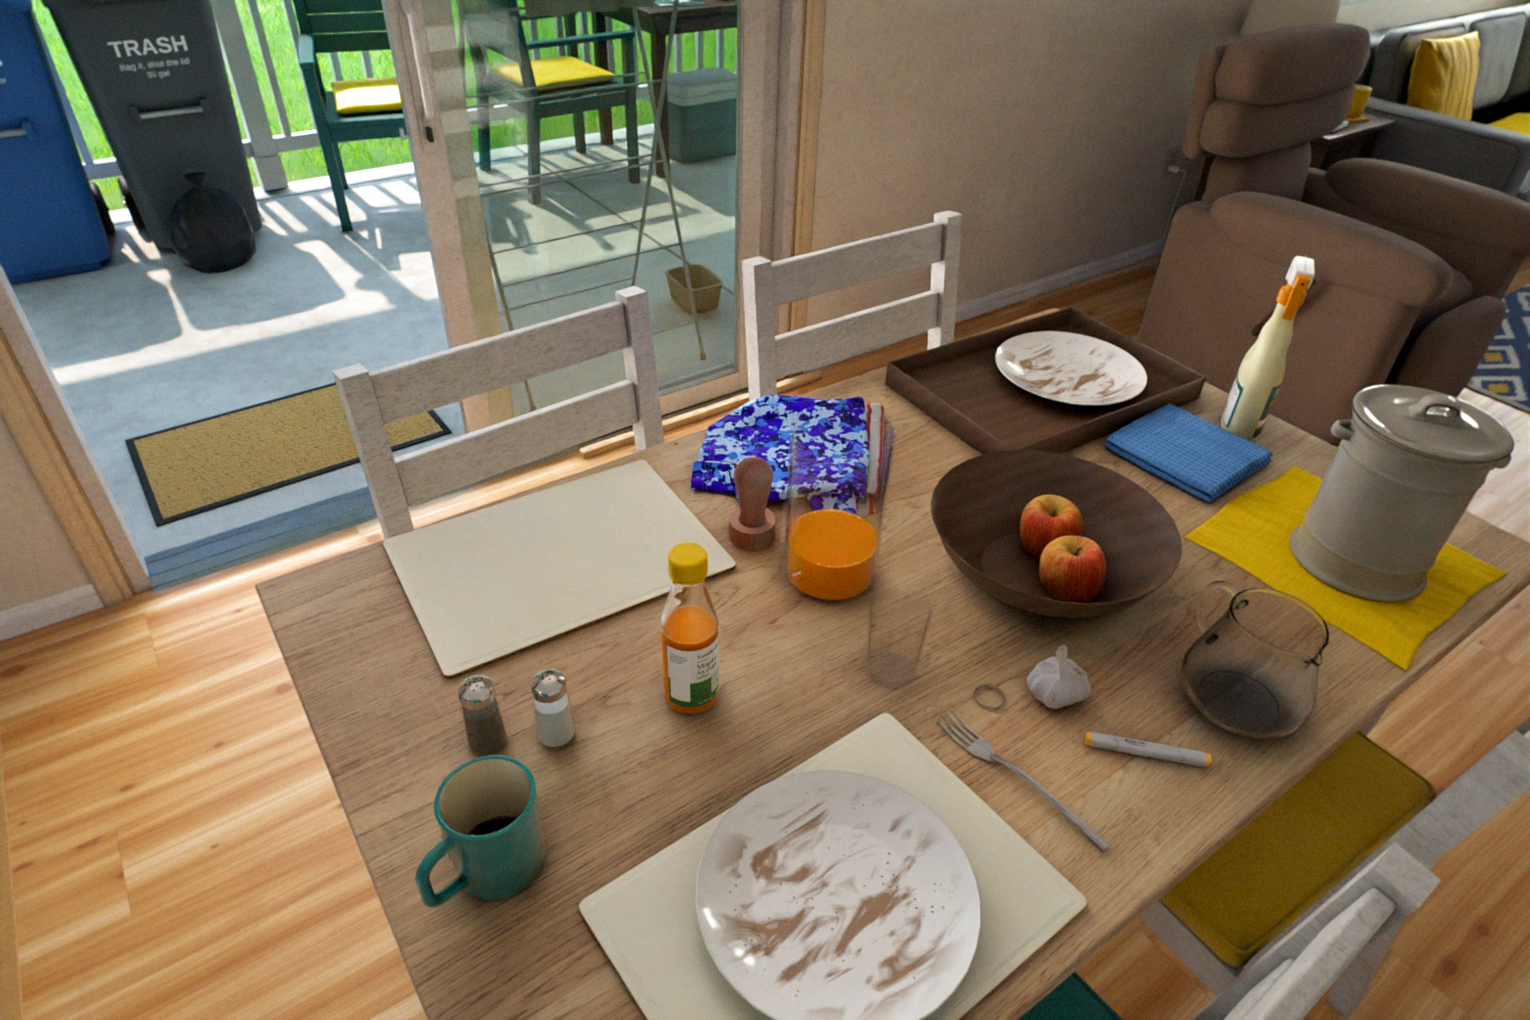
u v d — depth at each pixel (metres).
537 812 0.796
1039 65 2.948
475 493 2.489
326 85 5.525
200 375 2.921
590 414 1.411
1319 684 1.036
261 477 2.507
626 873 0.827
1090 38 3.018
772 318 1.523
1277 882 1.141
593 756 0.931
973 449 1.383
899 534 1.221
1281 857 1.169
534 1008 0.740
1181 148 3.618
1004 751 0.951
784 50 2.429
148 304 3.287
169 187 3.472
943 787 0.908
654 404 1.466
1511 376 3.162
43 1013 1.432
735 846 0.835
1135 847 0.869
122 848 1.652
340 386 1.171
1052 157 3.209
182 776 1.772
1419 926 1.610
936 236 1.662
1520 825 1.775
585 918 0.794
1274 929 1.100
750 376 1.581
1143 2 3.075
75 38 3.087
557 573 1.133
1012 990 0.763
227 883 1.606
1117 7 3.017
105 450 2.591
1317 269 2.533
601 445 2.640
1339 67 2.743
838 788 0.884
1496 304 2.638
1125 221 3.653
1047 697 0.978
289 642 1.039
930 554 1.191
